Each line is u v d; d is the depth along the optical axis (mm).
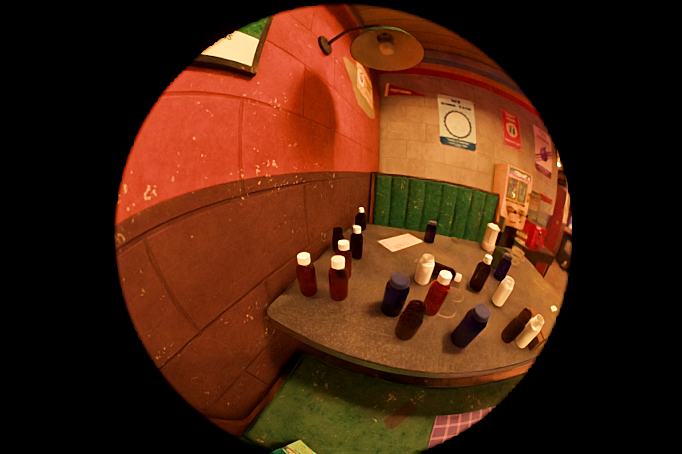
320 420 210
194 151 129
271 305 329
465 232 994
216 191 189
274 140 279
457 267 458
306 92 311
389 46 202
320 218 546
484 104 684
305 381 342
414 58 239
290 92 262
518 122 519
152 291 81
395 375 615
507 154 790
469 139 964
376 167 1361
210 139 148
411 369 183
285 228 380
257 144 242
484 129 828
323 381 349
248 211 264
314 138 414
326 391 314
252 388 244
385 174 1125
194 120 105
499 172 841
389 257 546
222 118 150
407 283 272
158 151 70
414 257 540
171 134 80
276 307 325
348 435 160
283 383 322
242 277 265
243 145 213
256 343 295
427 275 382
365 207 1157
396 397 276
